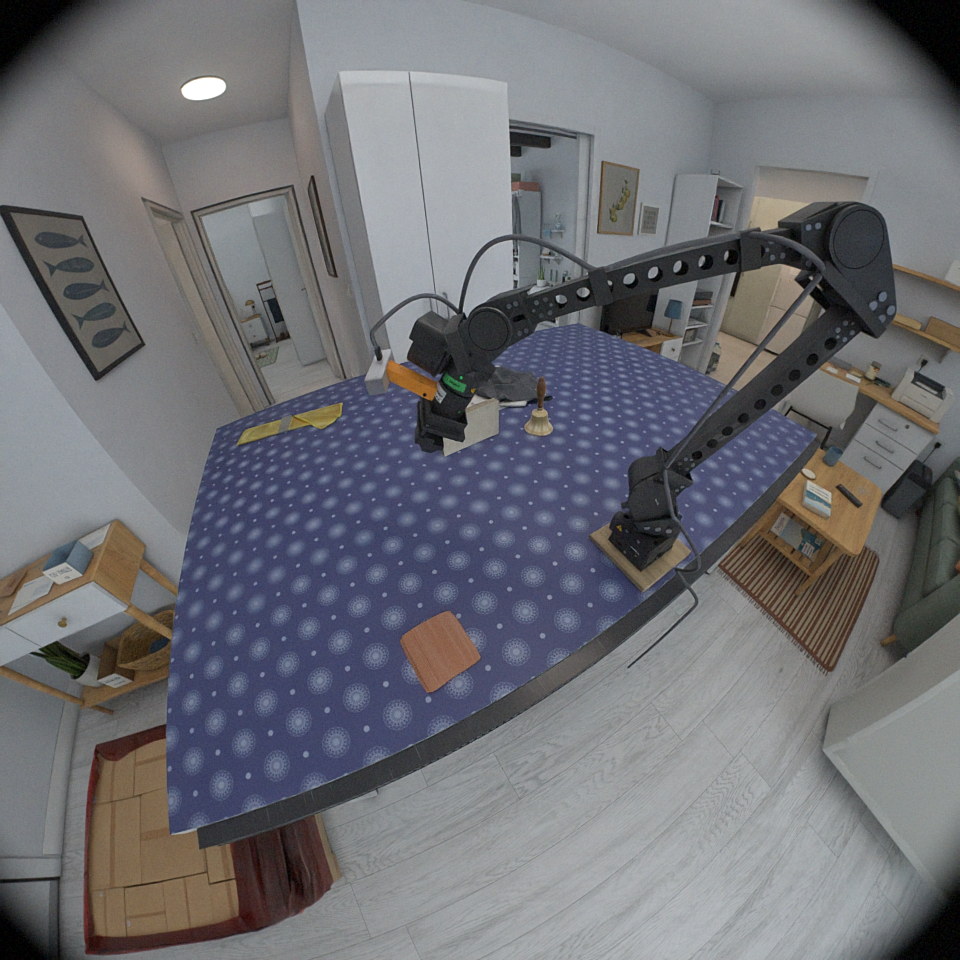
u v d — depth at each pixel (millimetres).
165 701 1078
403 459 832
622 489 696
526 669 441
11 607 556
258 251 4533
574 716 1055
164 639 1109
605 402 983
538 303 332
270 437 990
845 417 1403
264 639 489
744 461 735
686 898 550
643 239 2169
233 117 1416
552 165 3291
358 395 1145
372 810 849
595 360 1243
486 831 795
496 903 627
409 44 859
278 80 1164
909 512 1458
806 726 832
